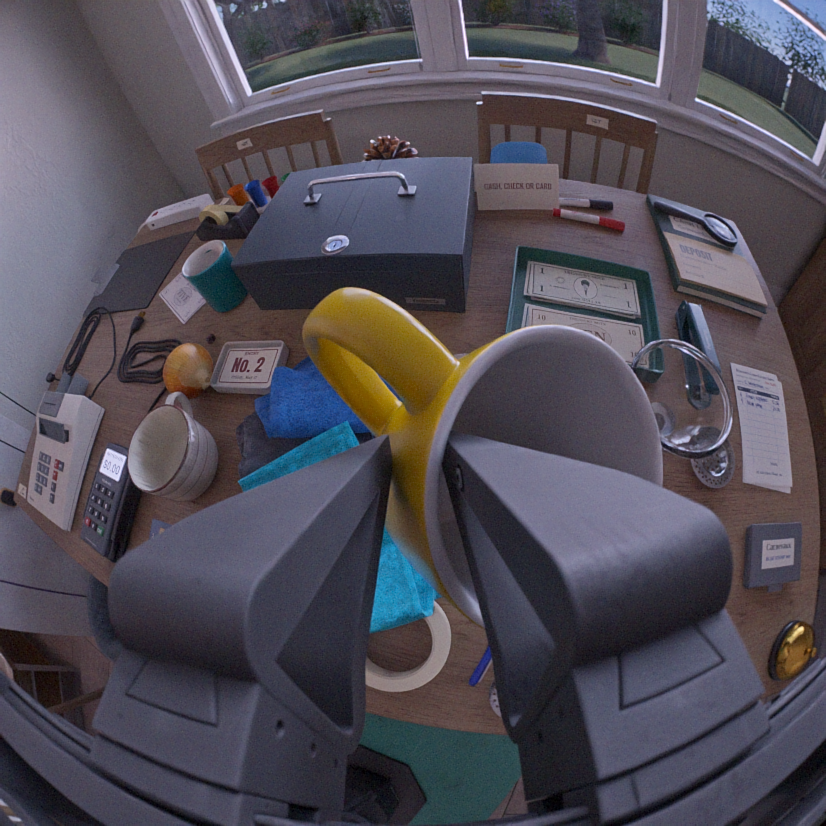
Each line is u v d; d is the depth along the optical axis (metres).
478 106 0.581
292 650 0.057
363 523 0.079
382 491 0.089
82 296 1.015
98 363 0.583
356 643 0.058
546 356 0.112
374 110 1.002
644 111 0.726
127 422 0.499
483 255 0.509
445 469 0.096
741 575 0.268
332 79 0.930
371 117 1.031
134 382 0.532
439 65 0.836
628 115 0.478
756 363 0.364
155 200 1.248
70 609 0.937
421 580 0.314
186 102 0.931
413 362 0.088
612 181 1.041
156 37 0.599
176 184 1.337
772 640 0.214
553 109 0.542
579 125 0.555
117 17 0.426
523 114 0.572
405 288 0.445
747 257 0.442
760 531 0.268
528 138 0.995
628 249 0.479
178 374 0.421
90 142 0.785
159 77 0.785
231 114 1.009
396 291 0.453
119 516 0.393
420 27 0.710
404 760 0.390
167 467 0.436
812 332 0.834
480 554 0.070
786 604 0.227
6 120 0.352
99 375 0.566
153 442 0.417
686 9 0.312
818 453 0.785
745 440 0.329
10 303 0.691
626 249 0.479
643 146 0.524
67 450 0.450
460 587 0.079
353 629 0.060
